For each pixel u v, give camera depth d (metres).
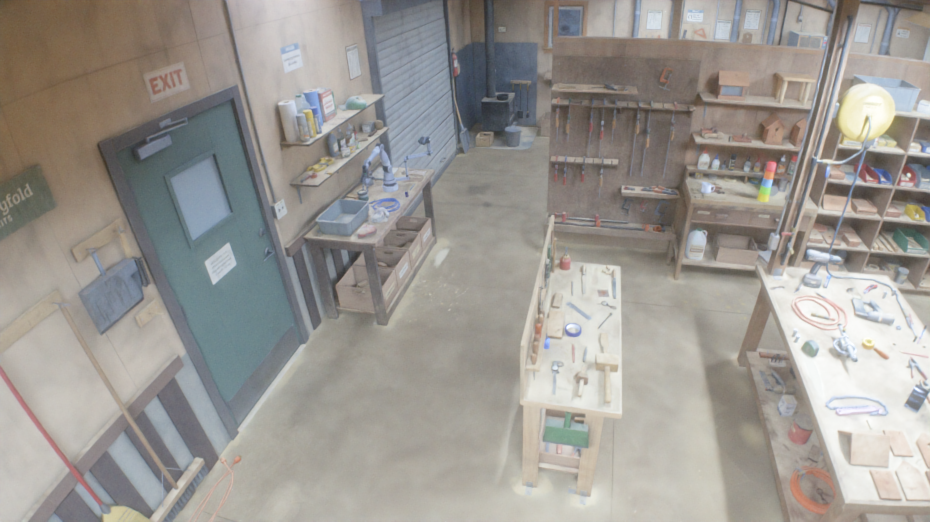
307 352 3.975
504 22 7.978
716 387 3.534
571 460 2.800
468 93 8.294
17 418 1.778
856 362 2.516
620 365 2.588
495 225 5.726
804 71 3.944
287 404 3.508
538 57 8.162
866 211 4.047
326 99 3.850
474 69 8.464
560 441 2.603
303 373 3.773
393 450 3.166
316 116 3.574
